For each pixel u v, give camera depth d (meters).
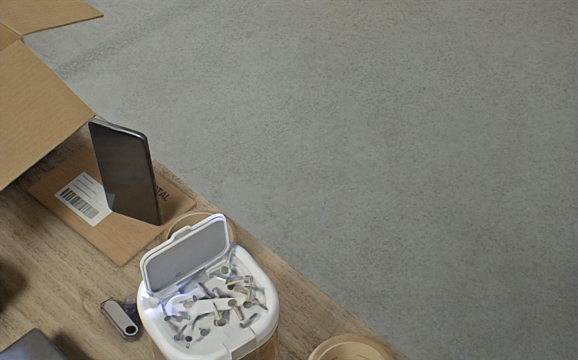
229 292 1.284
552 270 2.530
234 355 1.230
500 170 2.702
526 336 2.434
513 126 2.780
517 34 2.963
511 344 2.424
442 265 2.550
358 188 2.688
